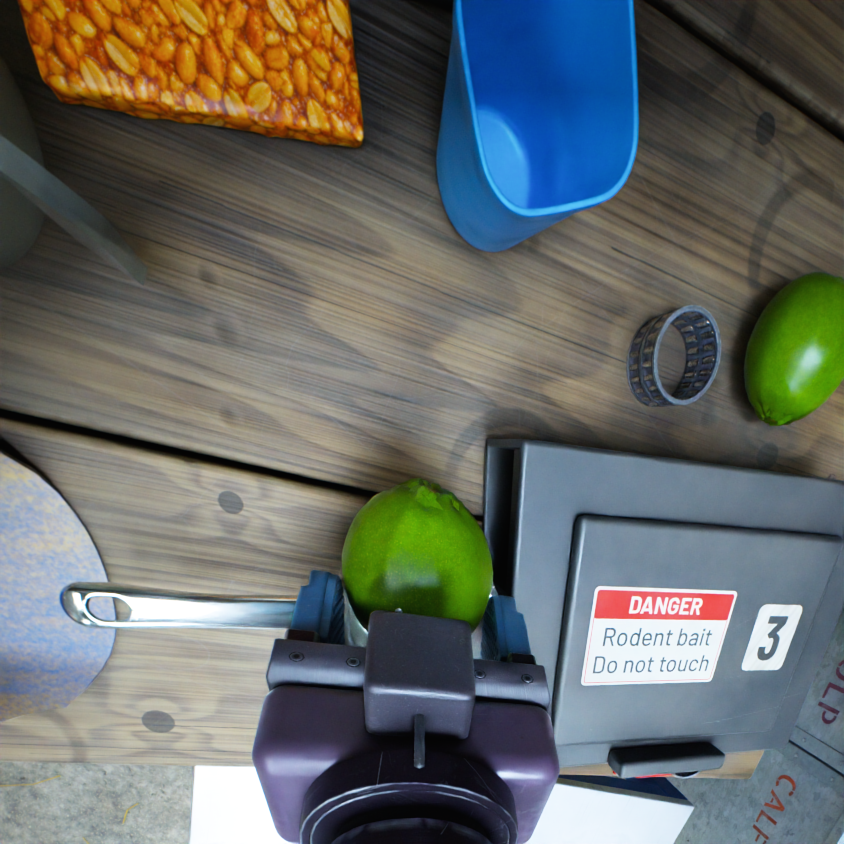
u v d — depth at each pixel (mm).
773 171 291
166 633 320
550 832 606
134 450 271
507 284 281
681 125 269
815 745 943
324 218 247
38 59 194
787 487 311
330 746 153
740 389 348
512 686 187
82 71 198
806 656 390
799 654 375
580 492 275
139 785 1194
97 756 346
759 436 369
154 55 201
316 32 210
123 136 217
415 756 146
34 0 187
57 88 199
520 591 294
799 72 272
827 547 332
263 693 358
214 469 285
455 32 172
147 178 225
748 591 332
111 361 251
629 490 283
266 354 267
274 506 302
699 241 298
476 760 164
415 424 302
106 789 1176
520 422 318
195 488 287
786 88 275
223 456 285
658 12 246
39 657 302
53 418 256
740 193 292
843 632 895
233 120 217
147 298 244
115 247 232
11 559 276
